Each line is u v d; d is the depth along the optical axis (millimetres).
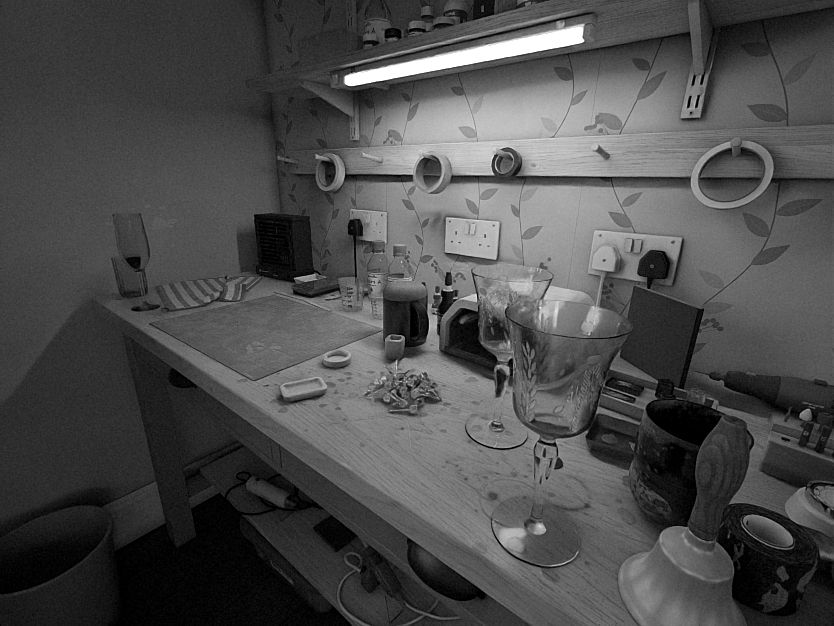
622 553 341
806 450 415
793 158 574
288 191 1379
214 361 681
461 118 905
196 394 819
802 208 592
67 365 1059
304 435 490
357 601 902
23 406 1009
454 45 687
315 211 1312
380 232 1146
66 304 1030
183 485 1221
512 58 763
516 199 868
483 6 656
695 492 332
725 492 253
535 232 858
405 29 944
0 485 1008
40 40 895
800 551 287
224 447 1468
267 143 1345
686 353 587
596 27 604
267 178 1372
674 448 334
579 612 293
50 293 1002
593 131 743
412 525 388
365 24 852
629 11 546
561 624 300
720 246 663
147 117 1076
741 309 665
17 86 884
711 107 630
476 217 940
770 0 506
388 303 734
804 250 601
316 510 1147
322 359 697
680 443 330
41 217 959
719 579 264
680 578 273
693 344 581
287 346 744
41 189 948
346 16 1031
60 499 1112
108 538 971
